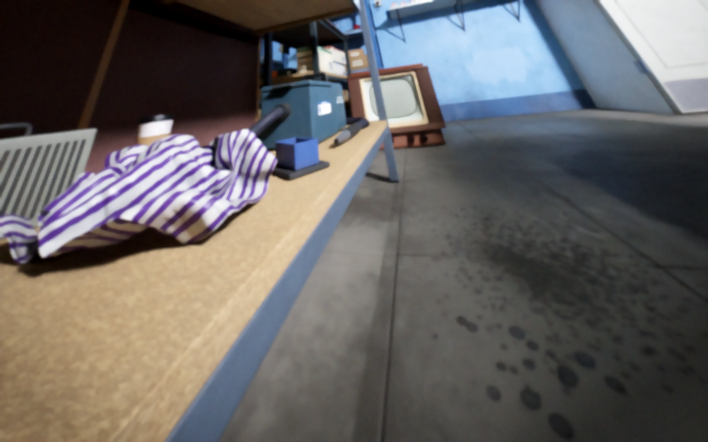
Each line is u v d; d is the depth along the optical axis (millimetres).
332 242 488
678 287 298
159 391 84
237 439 211
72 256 180
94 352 99
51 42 487
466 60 2090
